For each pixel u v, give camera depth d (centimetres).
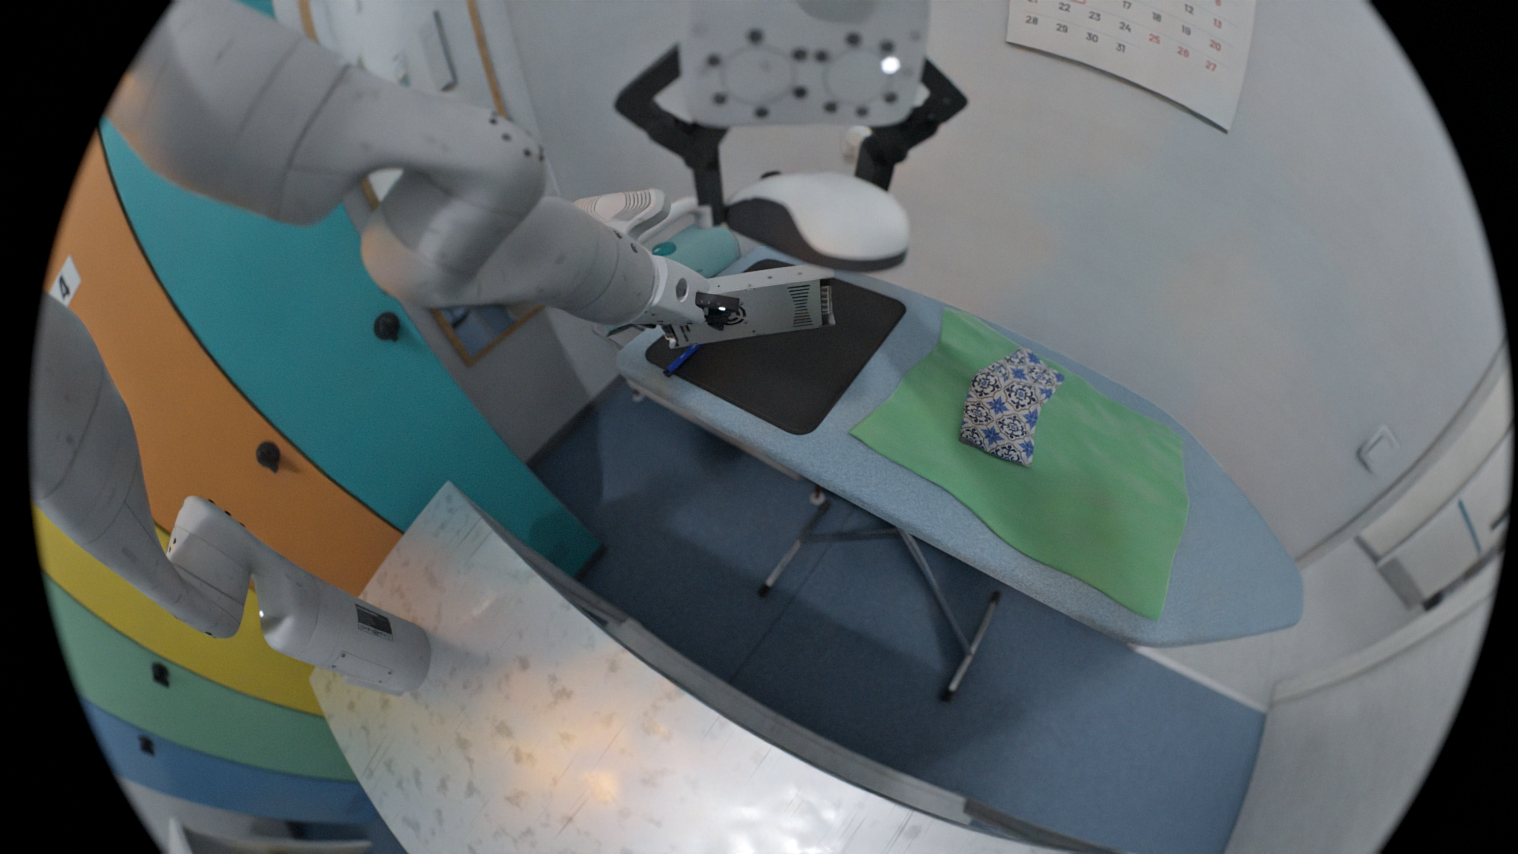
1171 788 61.6
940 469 44.1
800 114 14.9
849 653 110.0
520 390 134.6
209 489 24.4
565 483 149.8
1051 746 84.1
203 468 23.1
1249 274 29.5
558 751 30.5
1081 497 40.4
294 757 35.9
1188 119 23.8
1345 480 26.1
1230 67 14.3
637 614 119.9
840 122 15.4
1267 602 26.9
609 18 54.5
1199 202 29.8
